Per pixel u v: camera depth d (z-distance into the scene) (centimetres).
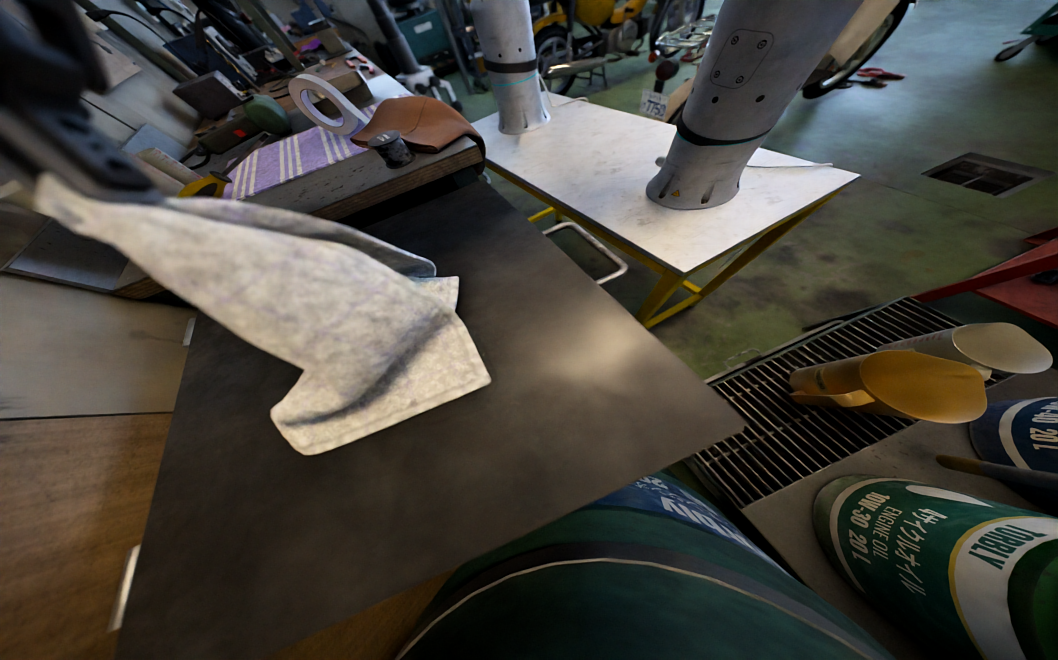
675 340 96.0
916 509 35.7
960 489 45.1
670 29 203.9
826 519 44.0
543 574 22.4
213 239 11.7
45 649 18.9
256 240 12.9
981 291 67.8
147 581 18.9
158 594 18.3
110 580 22.5
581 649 15.2
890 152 123.3
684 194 42.7
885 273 94.3
